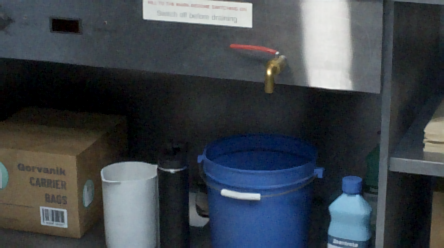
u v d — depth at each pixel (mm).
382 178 2369
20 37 2544
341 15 2278
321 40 2307
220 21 2369
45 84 3257
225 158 2810
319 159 3038
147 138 3195
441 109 2516
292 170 2593
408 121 2537
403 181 2557
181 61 2426
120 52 2469
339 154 3014
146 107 3168
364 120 2963
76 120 3026
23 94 3189
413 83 2548
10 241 2810
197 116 3123
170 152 2588
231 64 2390
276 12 2322
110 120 3026
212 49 2394
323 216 2968
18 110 3172
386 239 2437
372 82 2297
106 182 2688
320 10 2290
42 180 2805
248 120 3075
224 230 2670
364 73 2297
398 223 2556
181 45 2415
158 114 3162
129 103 3182
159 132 3177
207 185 2699
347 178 2516
